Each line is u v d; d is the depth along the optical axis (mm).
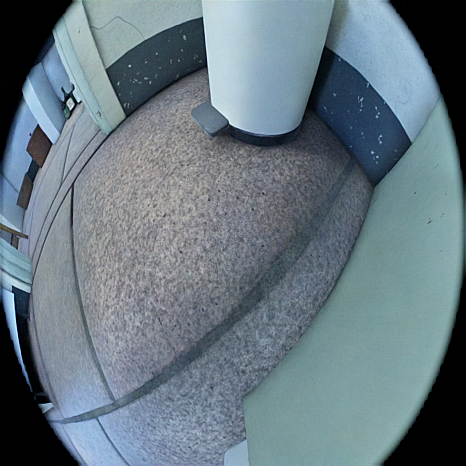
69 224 255
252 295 214
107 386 152
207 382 174
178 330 197
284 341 190
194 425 147
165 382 172
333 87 244
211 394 167
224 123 251
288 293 211
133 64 259
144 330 194
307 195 257
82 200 273
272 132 260
